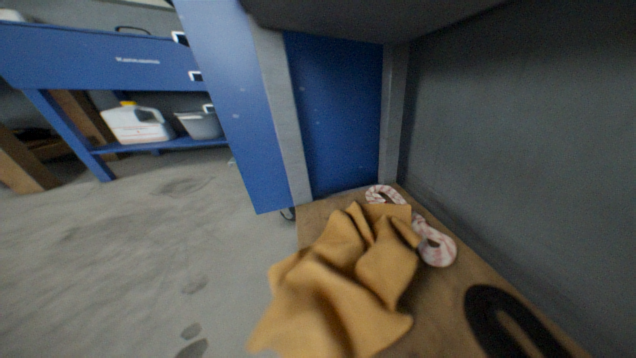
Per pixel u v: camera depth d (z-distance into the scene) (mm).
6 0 800
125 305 380
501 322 217
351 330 202
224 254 500
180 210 674
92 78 705
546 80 224
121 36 693
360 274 253
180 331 341
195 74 387
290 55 393
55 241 531
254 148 442
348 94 486
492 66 279
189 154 1231
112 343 324
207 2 310
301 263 231
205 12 313
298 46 392
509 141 275
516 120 262
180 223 610
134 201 721
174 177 917
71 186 817
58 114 717
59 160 1065
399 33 283
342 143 543
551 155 232
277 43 283
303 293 204
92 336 332
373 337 195
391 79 394
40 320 353
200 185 848
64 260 474
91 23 918
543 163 241
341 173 589
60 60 657
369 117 544
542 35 220
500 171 296
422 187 507
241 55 358
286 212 602
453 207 409
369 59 470
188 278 436
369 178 653
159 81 786
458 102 348
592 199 205
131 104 888
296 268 226
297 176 396
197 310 374
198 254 499
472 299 228
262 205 516
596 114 191
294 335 180
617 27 170
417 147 496
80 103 957
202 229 587
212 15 318
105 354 310
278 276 248
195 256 493
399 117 448
